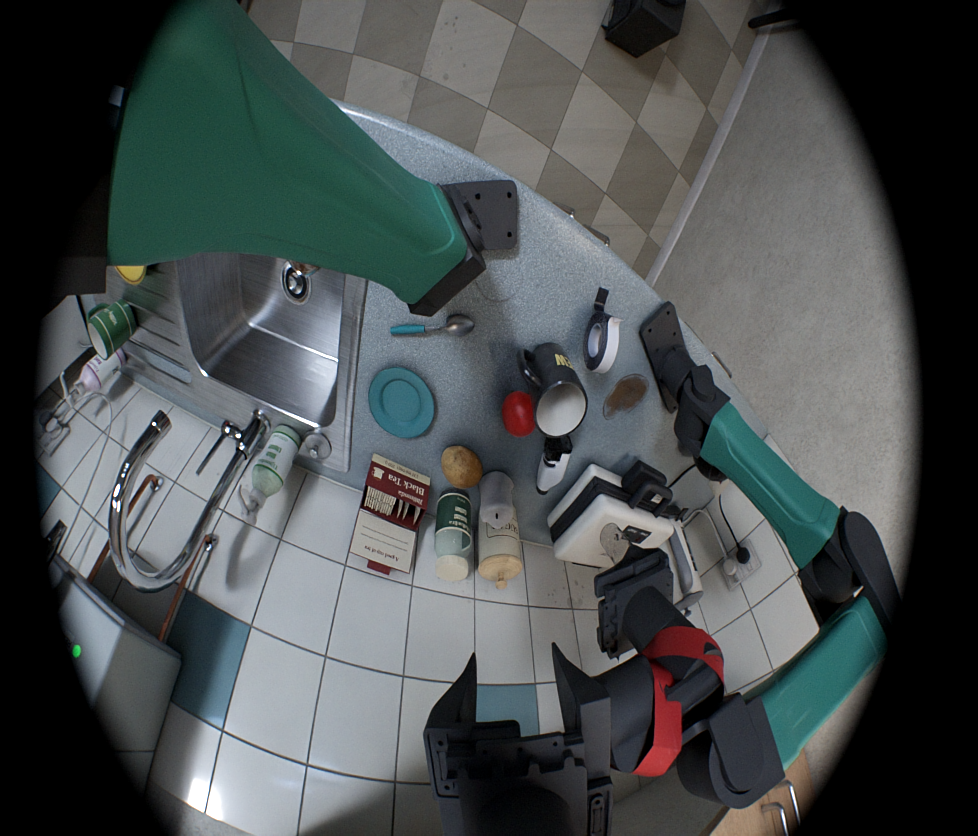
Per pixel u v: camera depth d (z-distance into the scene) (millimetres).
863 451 260
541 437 514
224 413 463
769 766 74
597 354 355
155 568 270
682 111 732
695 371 329
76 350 249
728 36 488
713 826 135
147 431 180
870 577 85
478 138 885
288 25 537
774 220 526
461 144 896
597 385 450
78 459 222
